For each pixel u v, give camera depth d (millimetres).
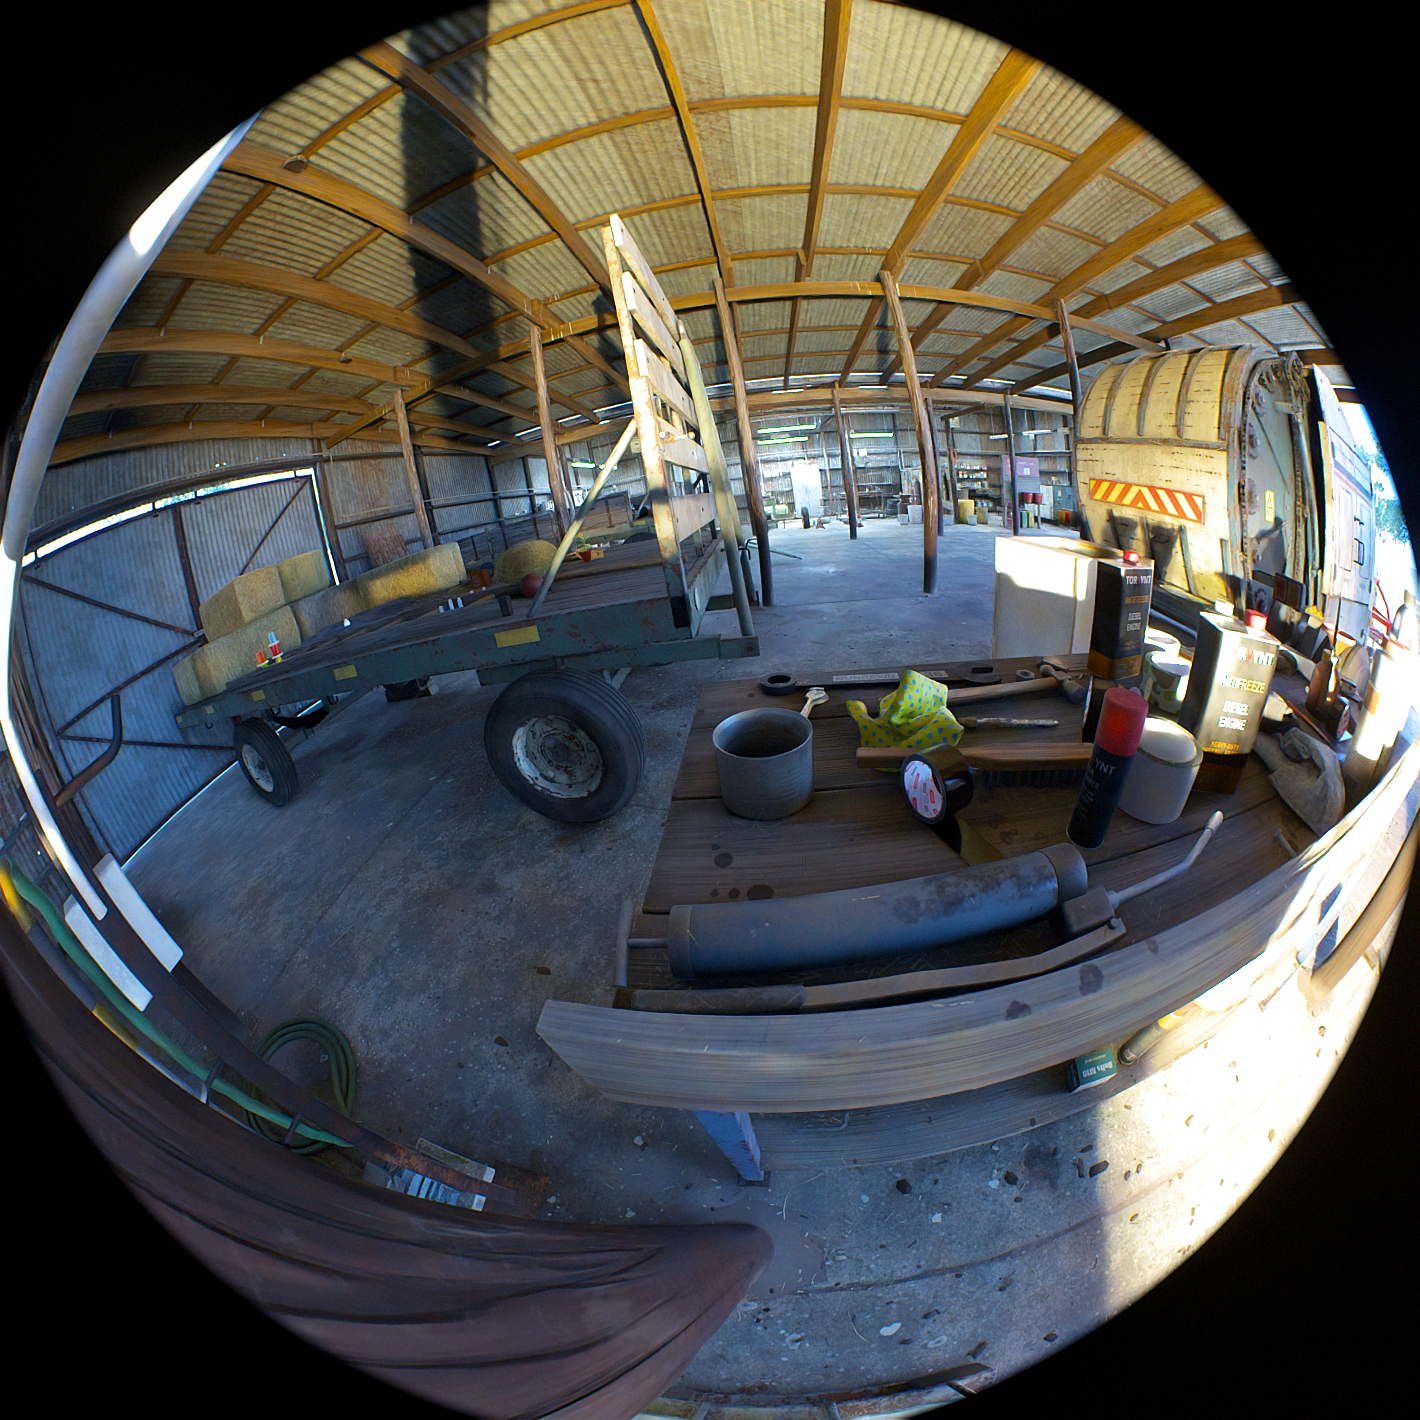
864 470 13514
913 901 270
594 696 1605
